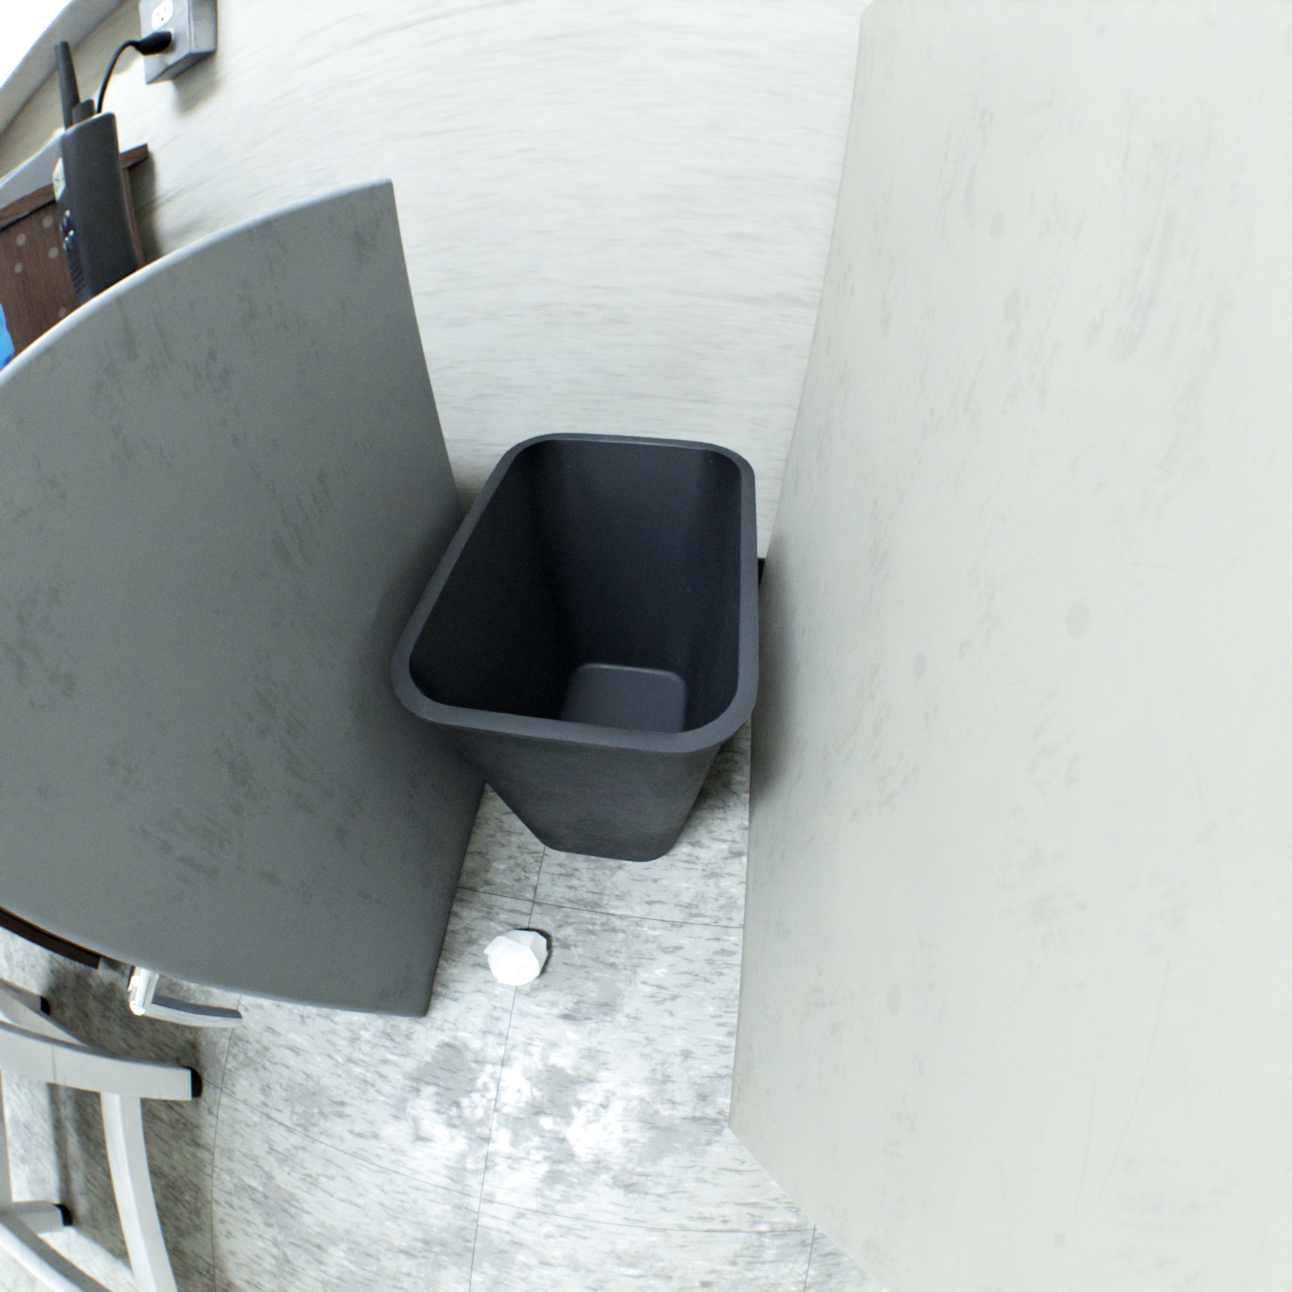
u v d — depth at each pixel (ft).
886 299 0.758
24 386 0.220
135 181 0.748
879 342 0.806
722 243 1.233
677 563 1.773
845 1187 0.470
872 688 0.780
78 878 0.359
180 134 0.675
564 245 1.270
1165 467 0.231
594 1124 1.226
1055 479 0.355
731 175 1.067
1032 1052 0.276
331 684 0.924
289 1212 0.863
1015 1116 0.262
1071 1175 0.176
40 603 0.316
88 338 0.285
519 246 1.273
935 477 0.596
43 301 0.616
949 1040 0.389
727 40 0.734
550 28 0.710
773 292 1.333
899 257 0.680
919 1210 0.311
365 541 0.981
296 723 0.824
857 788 0.789
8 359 0.353
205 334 0.466
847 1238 0.403
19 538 0.272
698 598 1.839
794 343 1.454
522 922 1.597
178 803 0.549
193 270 0.398
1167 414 0.221
